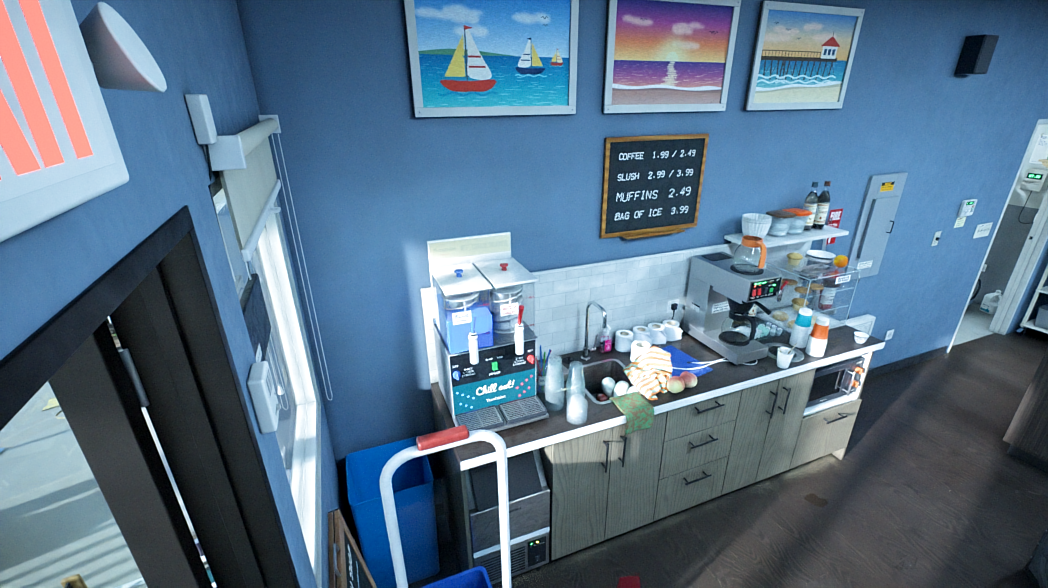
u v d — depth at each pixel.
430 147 2.001
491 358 2.054
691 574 2.415
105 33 0.390
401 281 2.165
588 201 2.387
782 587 2.351
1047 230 4.354
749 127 2.606
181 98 0.776
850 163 3.017
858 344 2.764
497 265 2.117
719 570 2.435
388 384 2.330
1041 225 4.378
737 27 2.353
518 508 2.160
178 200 0.678
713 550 2.541
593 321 2.664
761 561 2.481
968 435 3.384
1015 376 4.081
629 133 2.337
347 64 1.778
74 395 0.668
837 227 3.191
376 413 2.363
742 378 2.439
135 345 0.718
